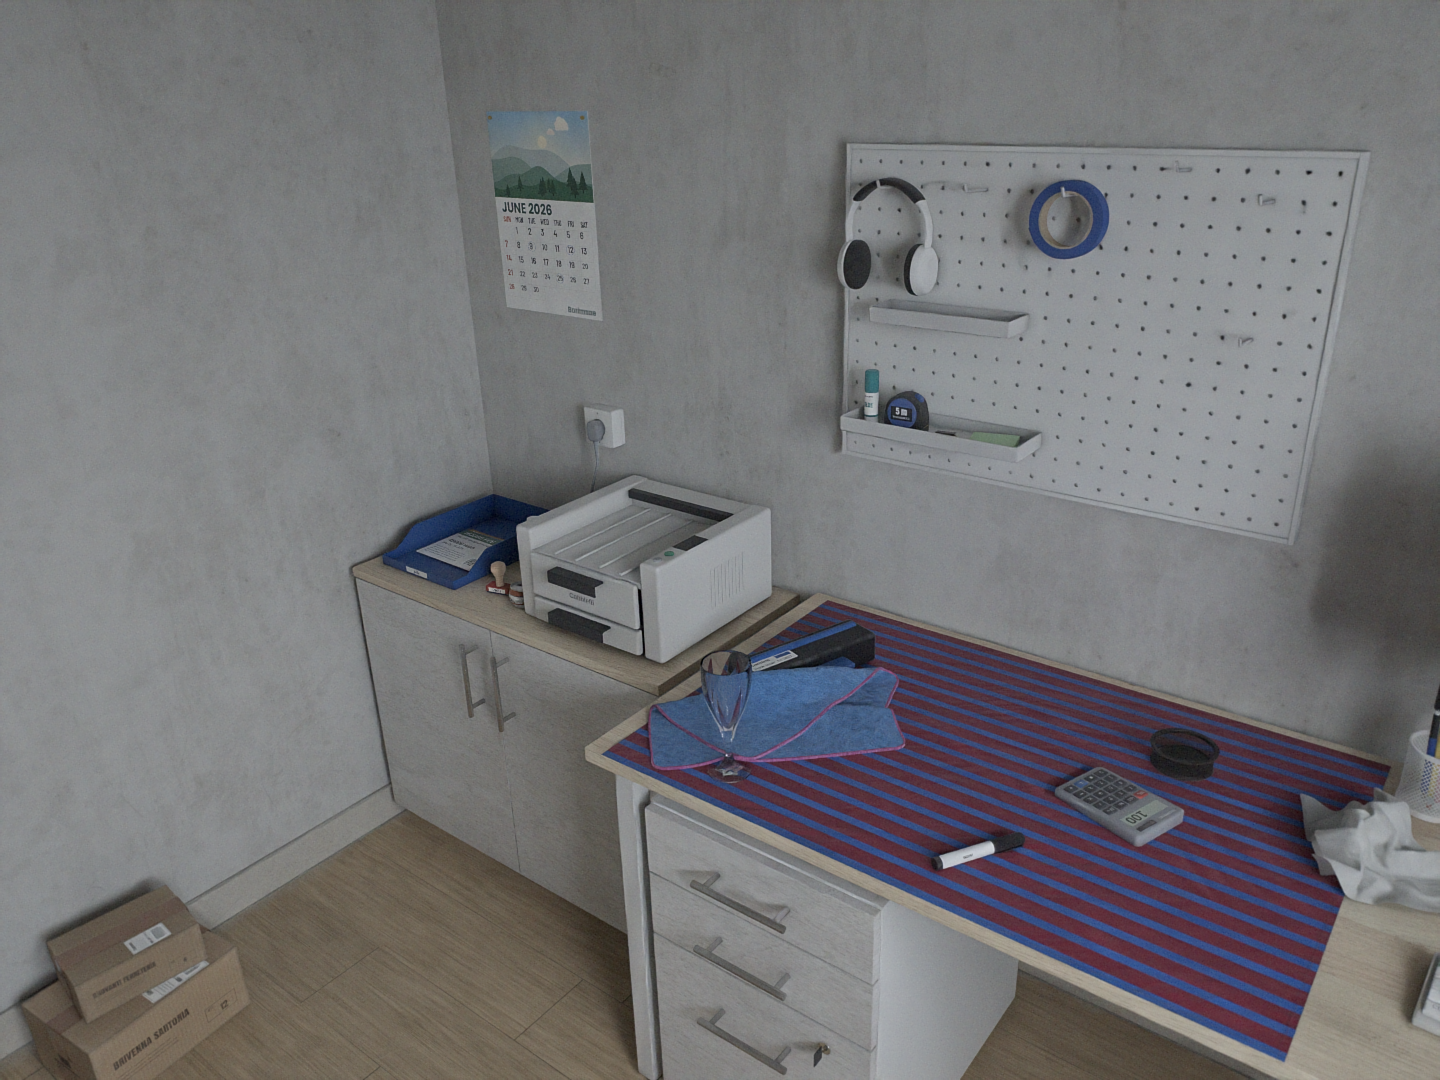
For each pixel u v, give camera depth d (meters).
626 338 2.348
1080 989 2.163
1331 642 1.665
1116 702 1.802
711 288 2.165
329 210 2.278
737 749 1.693
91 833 2.165
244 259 2.157
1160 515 1.733
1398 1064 1.148
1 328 1.850
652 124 2.121
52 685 2.044
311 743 2.533
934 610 2.092
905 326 1.901
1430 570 1.551
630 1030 2.131
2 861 2.041
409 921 2.424
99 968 1.996
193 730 2.290
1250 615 1.727
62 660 2.048
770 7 1.888
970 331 1.749
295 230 2.228
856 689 1.820
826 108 1.886
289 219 2.213
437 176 2.469
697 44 2.001
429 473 2.633
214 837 2.385
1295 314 1.525
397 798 2.702
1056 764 1.649
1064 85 1.637
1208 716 1.756
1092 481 1.786
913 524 2.057
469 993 2.229
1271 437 1.597
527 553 2.143
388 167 2.365
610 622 2.046
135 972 2.032
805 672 1.806
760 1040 1.752
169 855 2.309
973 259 1.786
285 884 2.544
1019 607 1.976
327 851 2.624
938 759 1.670
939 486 1.995
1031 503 1.894
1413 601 1.577
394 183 2.385
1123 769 1.633
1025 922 1.350
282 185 2.186
